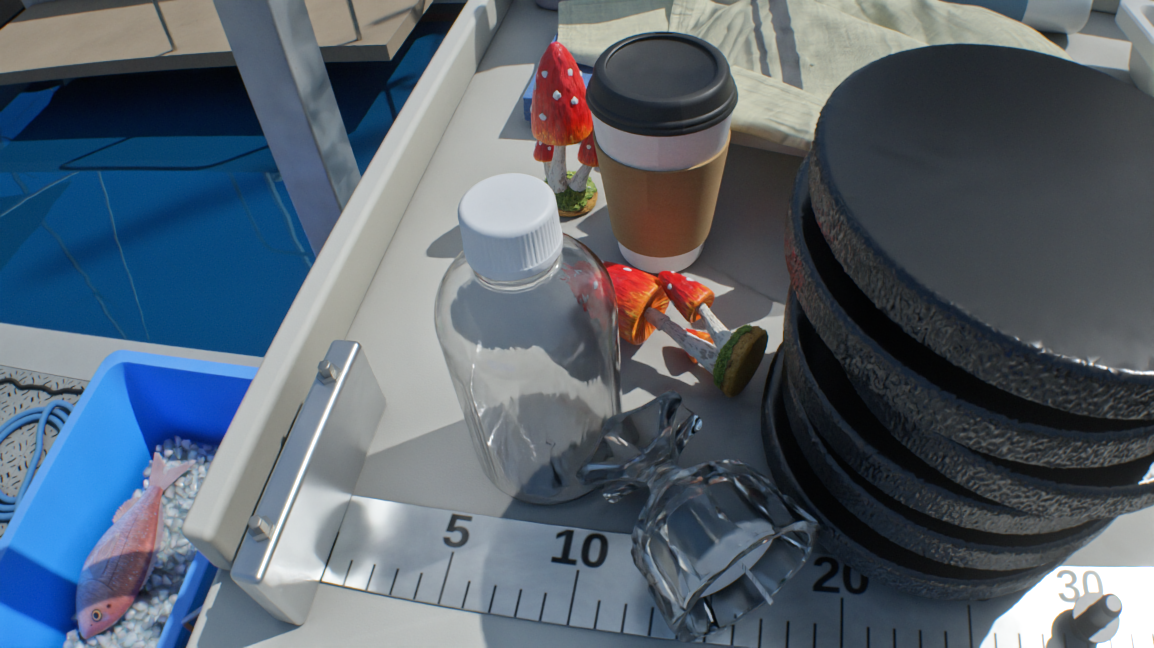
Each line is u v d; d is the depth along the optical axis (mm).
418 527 302
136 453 1324
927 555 238
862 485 244
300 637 274
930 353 186
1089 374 149
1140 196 184
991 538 226
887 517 238
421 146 446
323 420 288
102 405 1248
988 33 377
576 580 282
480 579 285
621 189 341
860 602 265
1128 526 269
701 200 343
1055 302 161
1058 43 520
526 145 468
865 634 256
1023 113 211
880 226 182
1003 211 183
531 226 215
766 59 405
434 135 464
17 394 1532
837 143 205
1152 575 252
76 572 1161
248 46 655
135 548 1167
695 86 309
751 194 421
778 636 260
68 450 1167
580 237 409
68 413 1484
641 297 327
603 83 312
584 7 535
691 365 346
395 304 387
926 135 206
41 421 1441
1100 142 201
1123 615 244
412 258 409
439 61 480
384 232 406
